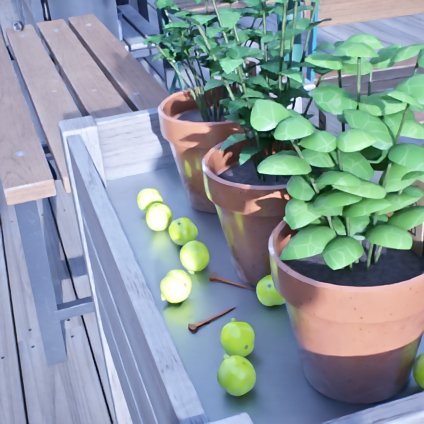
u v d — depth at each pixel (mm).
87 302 1437
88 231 884
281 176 692
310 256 568
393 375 546
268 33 662
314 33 1093
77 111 1444
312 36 1100
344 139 455
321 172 702
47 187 1171
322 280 537
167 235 817
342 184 454
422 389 569
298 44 1813
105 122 926
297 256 516
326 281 535
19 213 1312
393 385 555
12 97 1558
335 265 493
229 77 618
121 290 630
